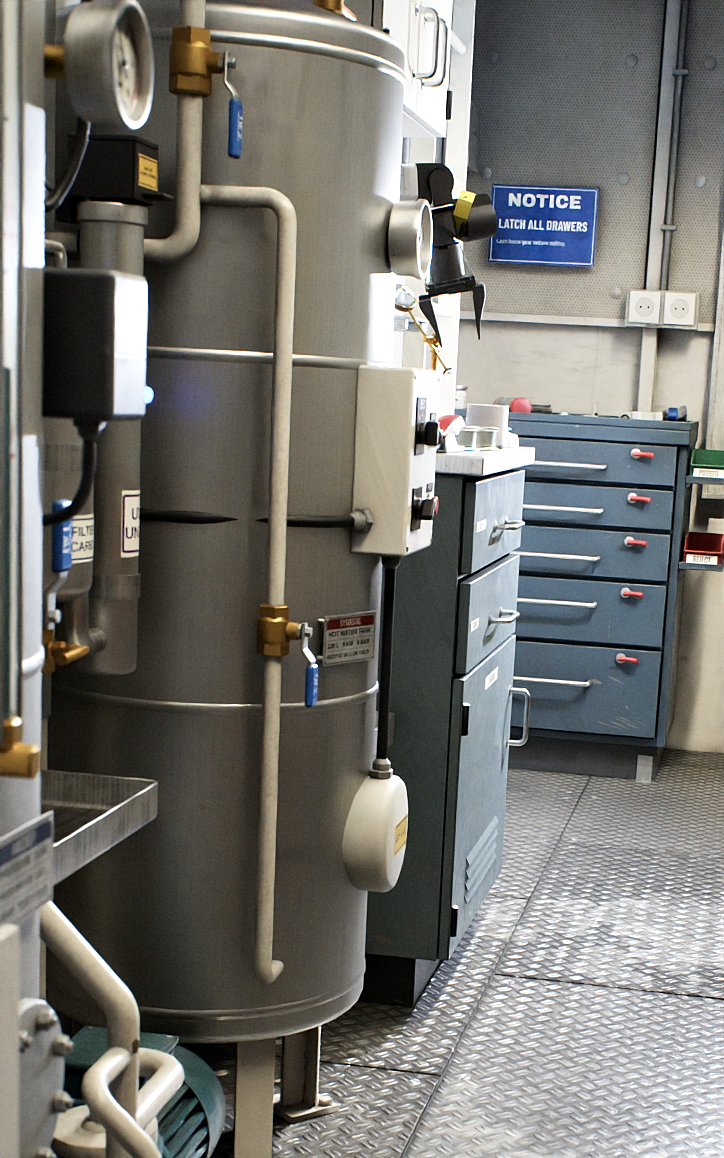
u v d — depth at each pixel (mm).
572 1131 2482
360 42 1995
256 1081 2227
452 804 2840
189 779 2087
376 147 2049
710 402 4921
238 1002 2156
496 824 3278
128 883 2123
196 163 1897
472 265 5033
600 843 4084
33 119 1135
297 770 2129
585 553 4638
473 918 3451
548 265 4998
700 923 3503
